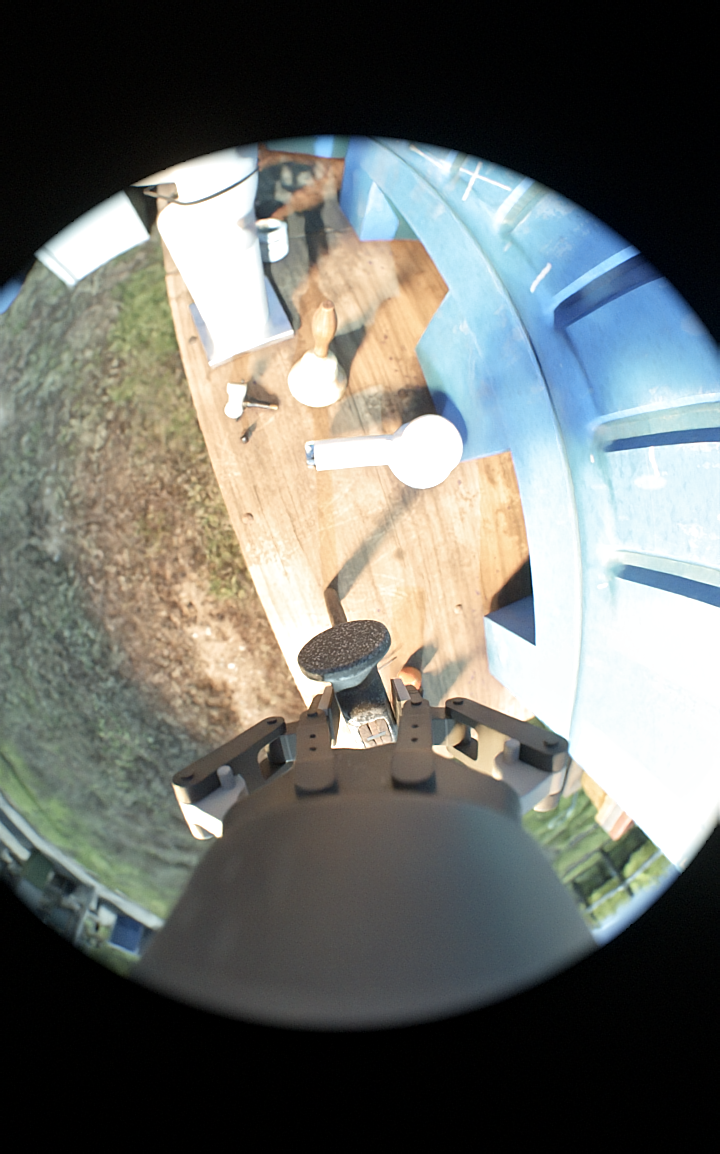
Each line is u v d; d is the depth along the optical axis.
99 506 0.826
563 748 0.061
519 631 0.343
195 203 0.074
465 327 0.208
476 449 0.296
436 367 0.294
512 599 0.448
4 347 0.511
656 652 0.127
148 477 0.834
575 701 0.233
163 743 1.077
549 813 1.737
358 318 0.317
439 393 0.317
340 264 0.287
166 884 1.452
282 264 0.278
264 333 0.298
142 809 1.155
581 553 0.192
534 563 0.264
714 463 0.059
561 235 0.059
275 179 0.200
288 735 0.113
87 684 0.975
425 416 0.283
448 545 0.412
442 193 0.096
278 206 0.233
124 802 1.158
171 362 0.743
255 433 0.345
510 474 0.397
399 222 0.223
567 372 0.132
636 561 0.143
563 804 1.706
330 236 0.268
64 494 0.796
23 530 0.778
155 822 1.209
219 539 0.916
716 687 0.074
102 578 0.890
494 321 0.172
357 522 0.389
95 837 1.239
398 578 0.414
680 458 0.081
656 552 0.118
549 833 1.906
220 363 0.310
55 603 0.880
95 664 0.956
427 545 0.408
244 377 0.324
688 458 0.075
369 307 0.314
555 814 1.715
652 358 0.068
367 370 0.340
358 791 0.067
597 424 0.133
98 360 0.687
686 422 0.071
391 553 0.405
